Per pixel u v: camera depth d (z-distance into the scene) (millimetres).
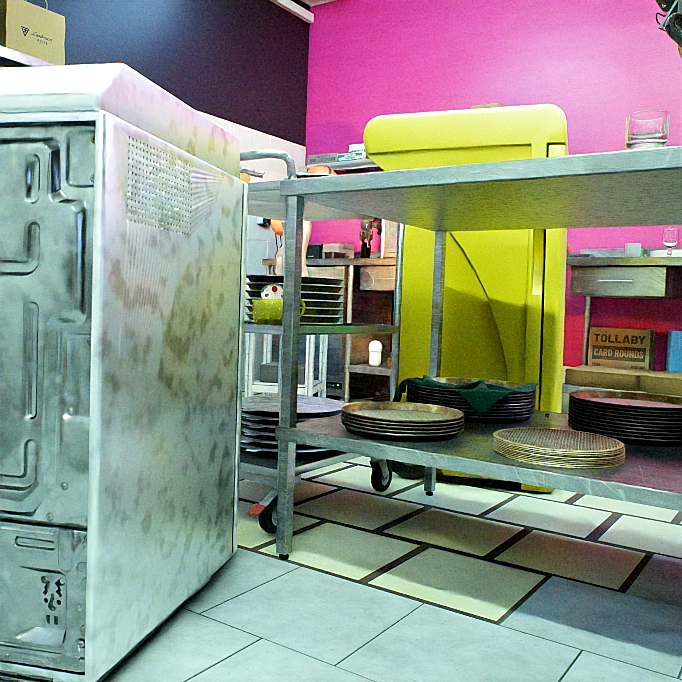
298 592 1517
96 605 1053
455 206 1734
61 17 3293
